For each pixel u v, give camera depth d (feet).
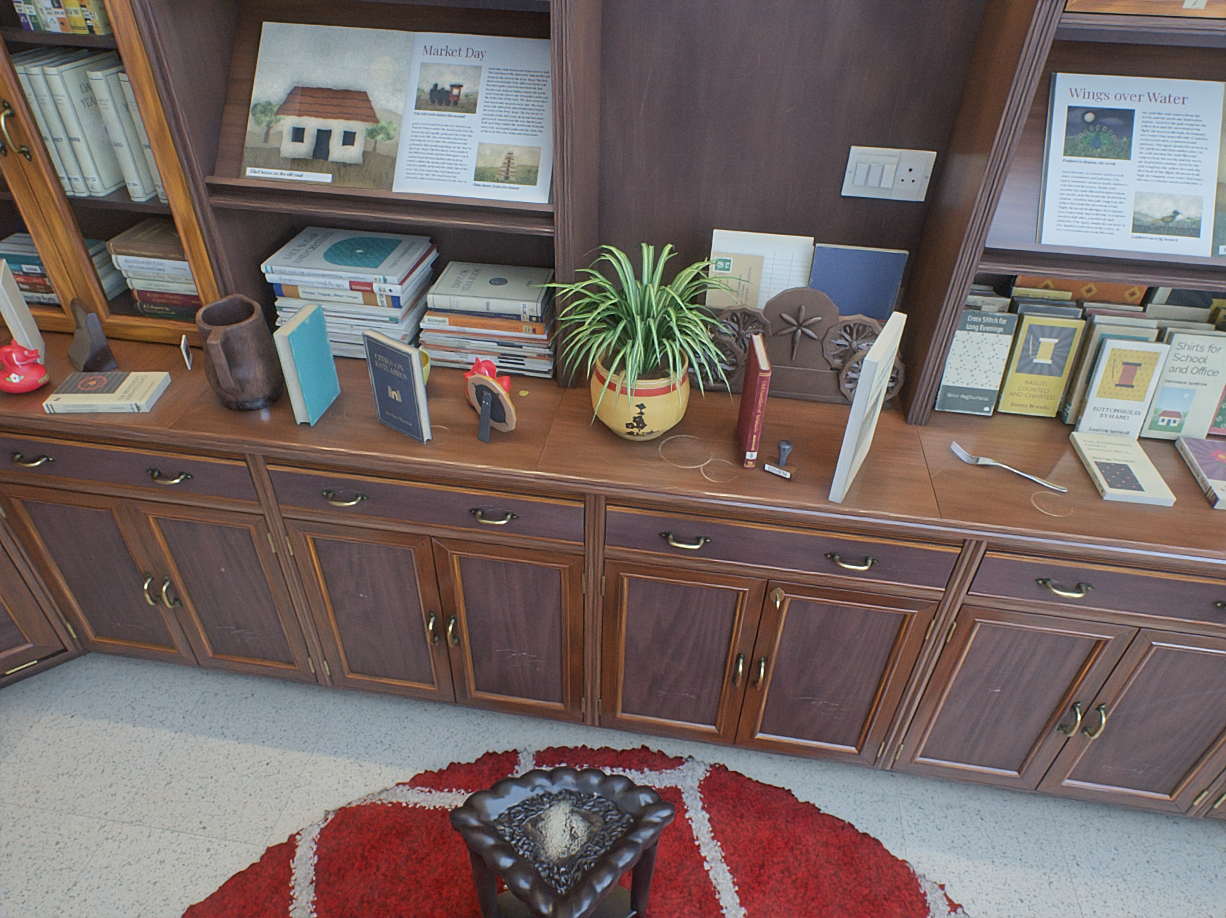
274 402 4.832
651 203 5.112
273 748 5.998
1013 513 4.197
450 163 4.483
